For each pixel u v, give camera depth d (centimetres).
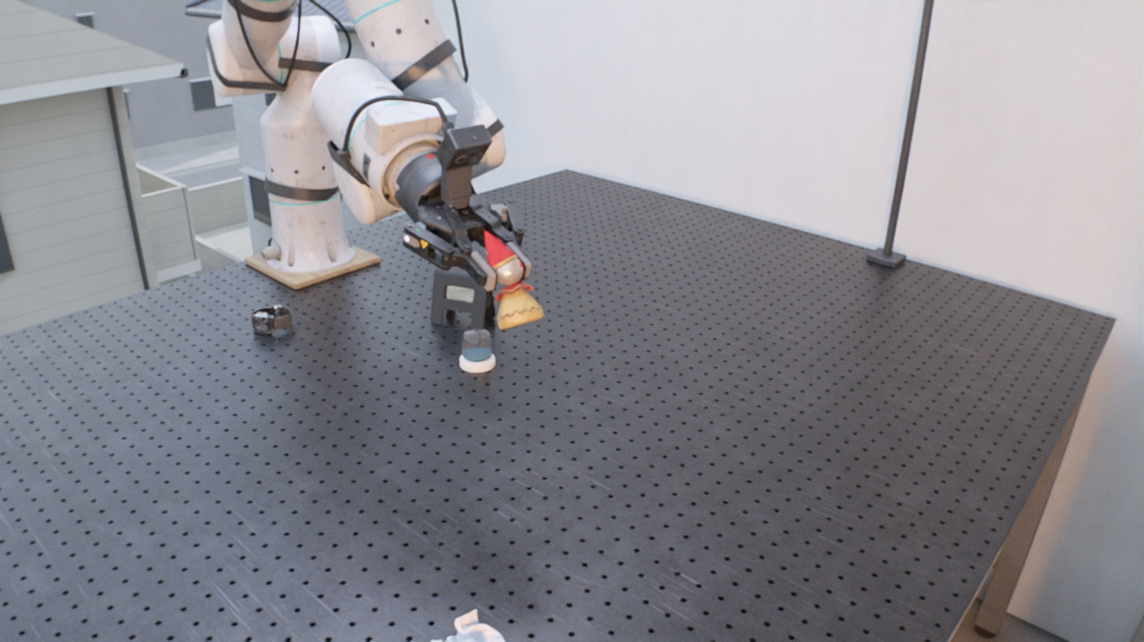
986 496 88.7
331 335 122.1
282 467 91.7
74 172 840.6
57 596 71.5
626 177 206.0
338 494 87.6
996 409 105.9
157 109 2869.4
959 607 73.3
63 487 86.4
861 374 114.3
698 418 103.2
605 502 87.6
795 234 168.2
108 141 858.4
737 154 182.0
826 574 77.7
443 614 72.3
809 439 99.2
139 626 69.1
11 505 83.0
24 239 820.9
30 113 787.7
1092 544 152.3
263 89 128.1
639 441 98.3
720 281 144.2
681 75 185.4
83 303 890.7
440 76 100.1
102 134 851.1
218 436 96.9
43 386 106.0
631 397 107.6
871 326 128.7
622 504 87.3
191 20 2854.2
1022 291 143.5
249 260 146.3
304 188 136.3
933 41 145.2
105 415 100.1
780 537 82.6
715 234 166.8
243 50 119.9
